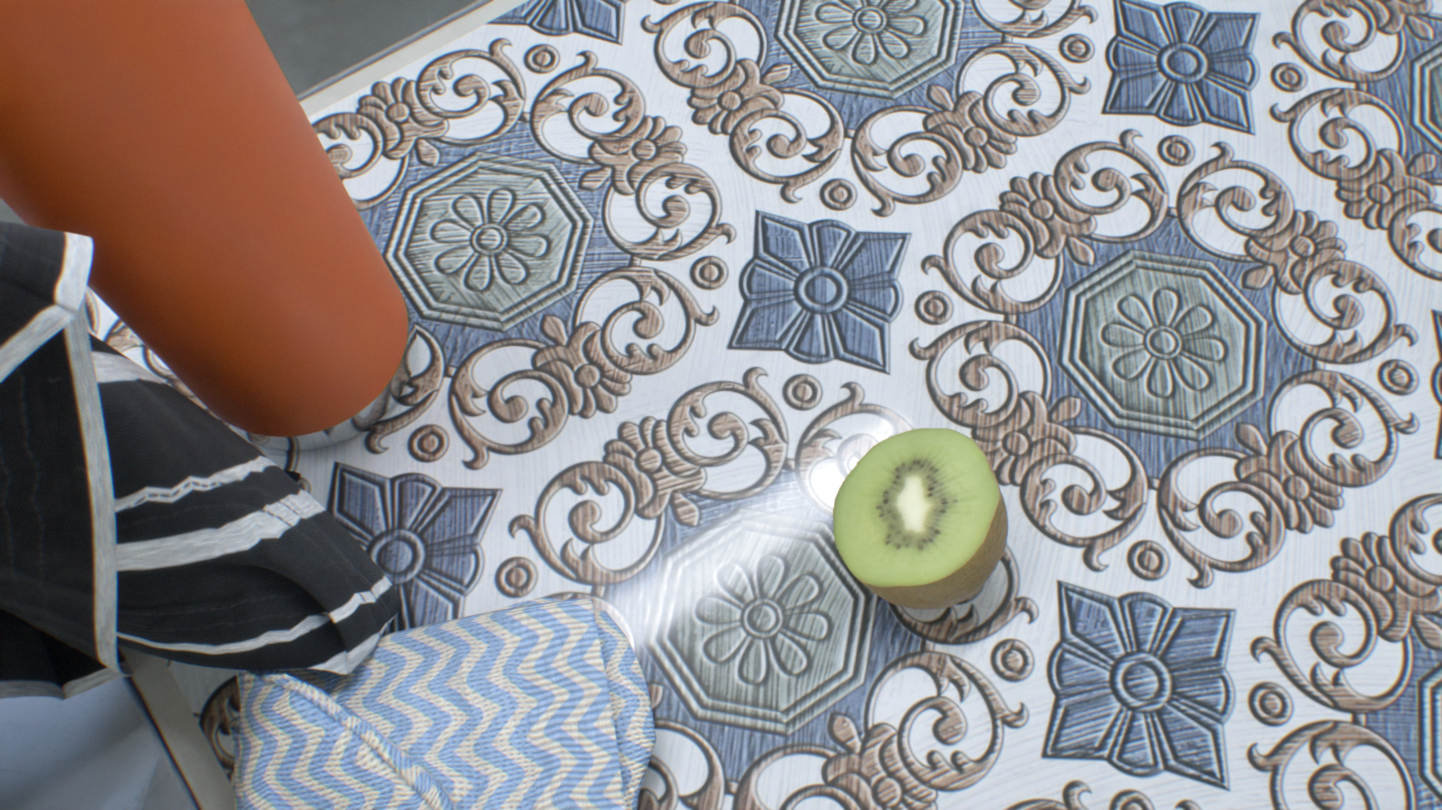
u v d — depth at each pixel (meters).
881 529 0.400
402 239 0.475
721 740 0.407
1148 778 0.403
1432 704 0.413
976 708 0.411
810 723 0.409
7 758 0.880
